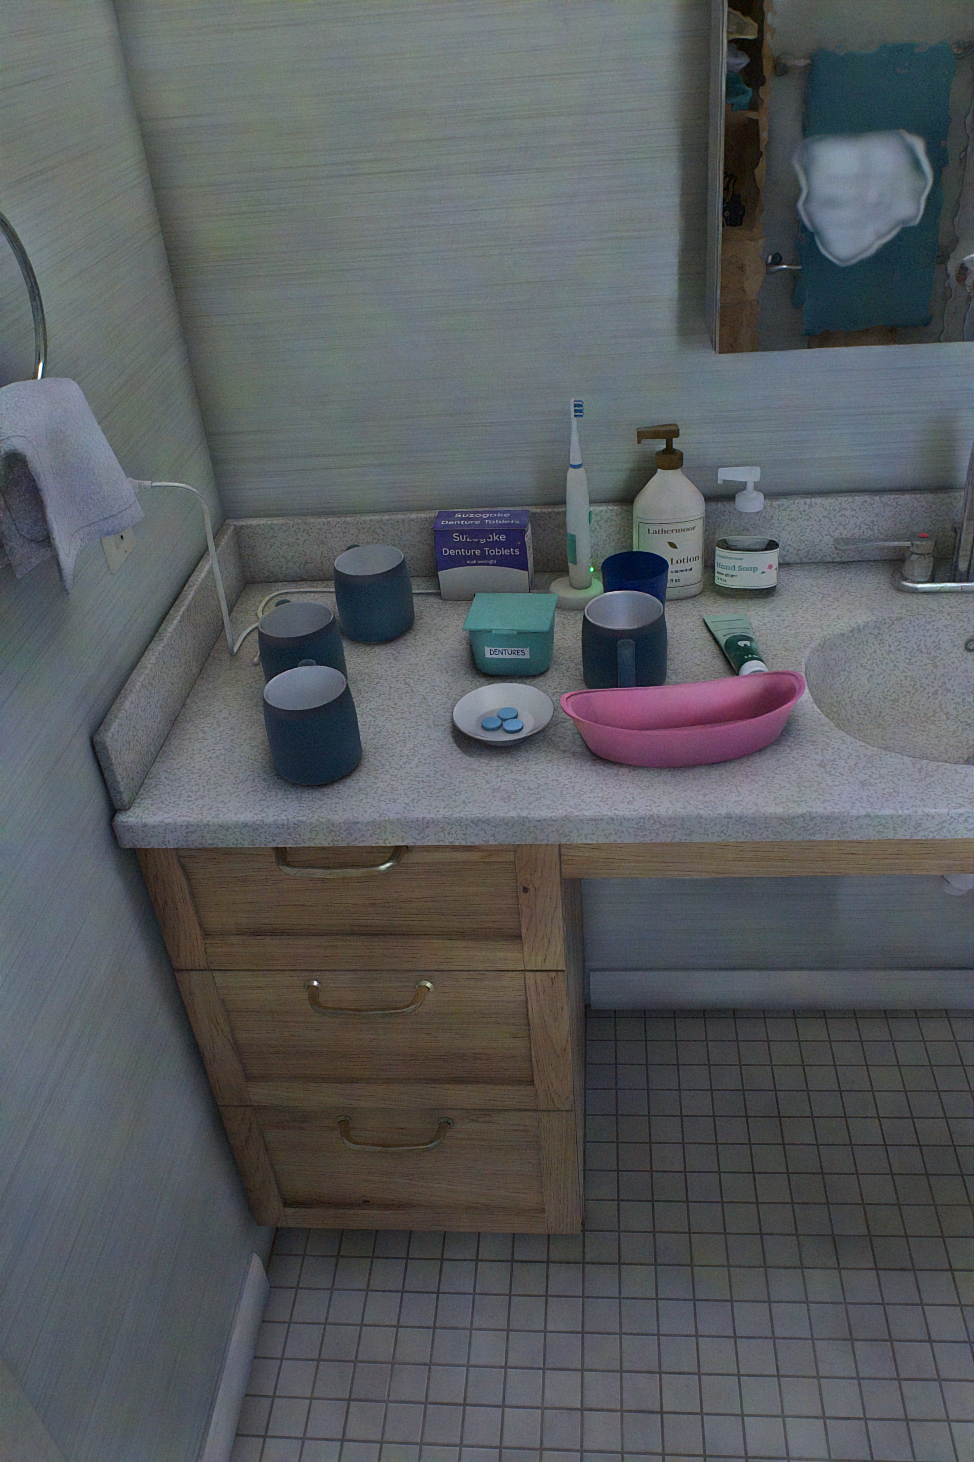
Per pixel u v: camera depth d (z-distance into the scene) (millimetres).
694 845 1172
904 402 1406
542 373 1421
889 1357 1495
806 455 1453
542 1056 1367
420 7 1213
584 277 1354
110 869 1188
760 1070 1886
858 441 1437
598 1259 1641
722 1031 1959
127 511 1020
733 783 1149
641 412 1439
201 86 1271
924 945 1896
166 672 1298
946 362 1375
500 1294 1610
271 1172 1539
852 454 1447
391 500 1530
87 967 1130
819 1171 1726
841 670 1397
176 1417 1318
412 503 1530
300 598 1549
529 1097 1411
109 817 1188
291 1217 1594
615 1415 1464
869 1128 1780
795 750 1185
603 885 1876
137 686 1220
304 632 1358
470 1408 1486
